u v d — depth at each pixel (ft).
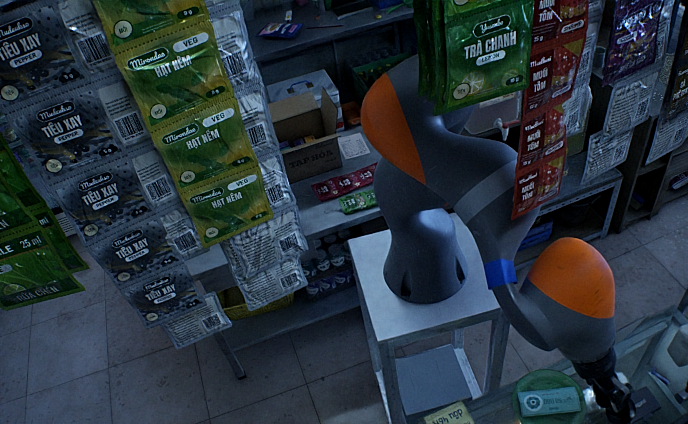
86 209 1.631
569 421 3.853
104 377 8.223
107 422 7.649
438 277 4.721
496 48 1.715
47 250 1.624
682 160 8.478
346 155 7.297
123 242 1.773
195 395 7.820
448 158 2.689
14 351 8.795
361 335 8.199
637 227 8.878
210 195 1.765
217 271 6.247
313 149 6.801
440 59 1.689
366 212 6.492
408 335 4.694
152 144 1.624
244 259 2.029
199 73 1.493
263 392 7.726
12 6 1.235
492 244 2.628
